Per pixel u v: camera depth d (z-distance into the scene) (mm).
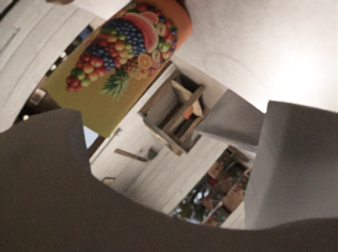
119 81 150
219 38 163
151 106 2906
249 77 183
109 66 144
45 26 1160
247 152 4200
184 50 238
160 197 4269
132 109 2744
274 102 77
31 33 1101
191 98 2730
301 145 56
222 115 911
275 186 69
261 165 87
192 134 4511
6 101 1226
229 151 5820
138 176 4527
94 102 145
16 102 1318
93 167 2853
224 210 5067
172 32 161
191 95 2780
